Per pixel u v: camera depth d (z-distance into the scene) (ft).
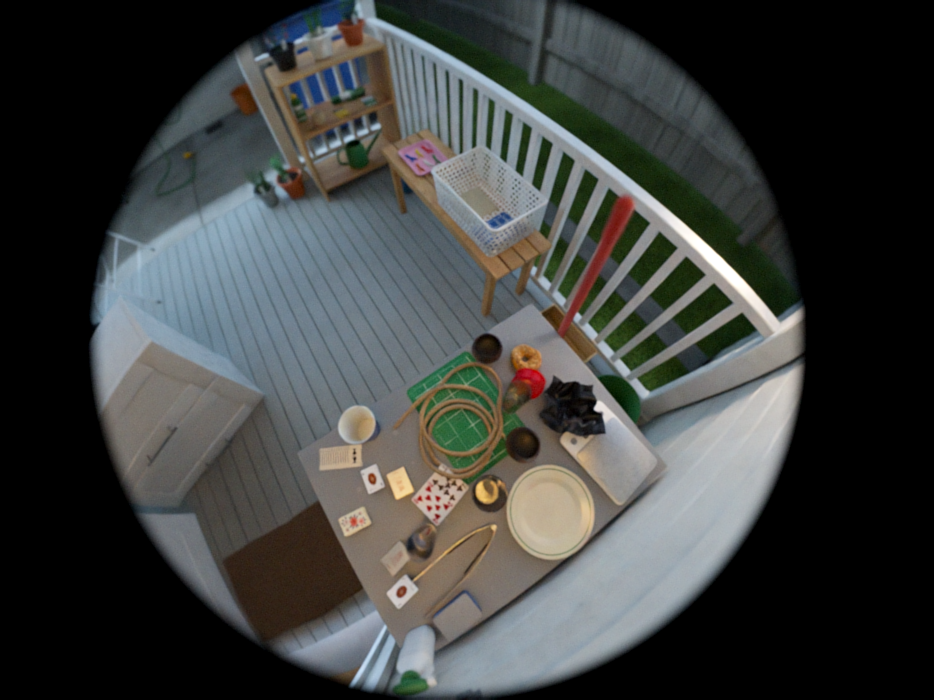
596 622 1.452
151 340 3.106
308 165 6.814
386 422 2.790
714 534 1.402
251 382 5.462
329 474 2.627
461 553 2.357
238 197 7.498
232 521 4.562
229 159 8.221
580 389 2.634
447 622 2.078
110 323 3.225
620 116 7.579
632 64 6.364
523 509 2.457
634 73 6.488
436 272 6.290
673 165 7.117
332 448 2.709
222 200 7.502
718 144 5.777
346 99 6.166
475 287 6.116
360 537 2.423
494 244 4.209
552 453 2.633
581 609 1.647
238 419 5.052
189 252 6.849
